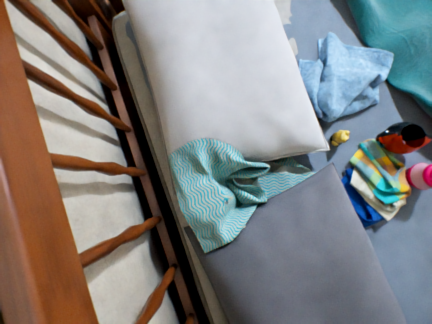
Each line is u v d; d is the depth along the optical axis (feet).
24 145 0.876
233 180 2.199
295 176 2.259
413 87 2.284
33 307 0.698
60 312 0.766
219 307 2.160
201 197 1.826
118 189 2.053
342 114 2.292
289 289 1.720
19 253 0.716
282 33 2.070
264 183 2.203
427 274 2.170
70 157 1.175
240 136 1.906
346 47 2.404
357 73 2.178
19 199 0.770
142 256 2.035
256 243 1.808
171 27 1.969
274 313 1.695
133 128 2.421
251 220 1.918
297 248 1.771
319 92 2.211
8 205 0.735
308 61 2.405
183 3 1.999
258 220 1.903
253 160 2.032
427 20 2.354
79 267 0.925
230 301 1.815
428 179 1.985
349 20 2.452
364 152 2.258
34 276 0.725
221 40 1.979
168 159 2.047
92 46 2.768
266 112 1.891
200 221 1.813
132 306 1.603
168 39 1.964
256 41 1.955
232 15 1.996
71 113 1.743
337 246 1.762
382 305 1.729
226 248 1.863
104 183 1.846
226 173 1.991
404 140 2.252
